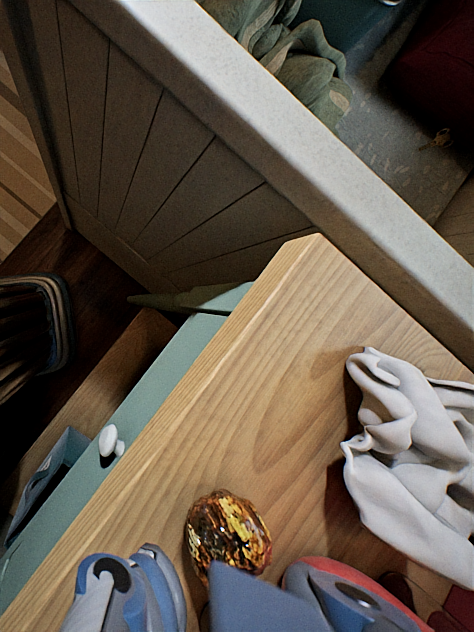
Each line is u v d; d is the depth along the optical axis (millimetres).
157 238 406
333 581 56
